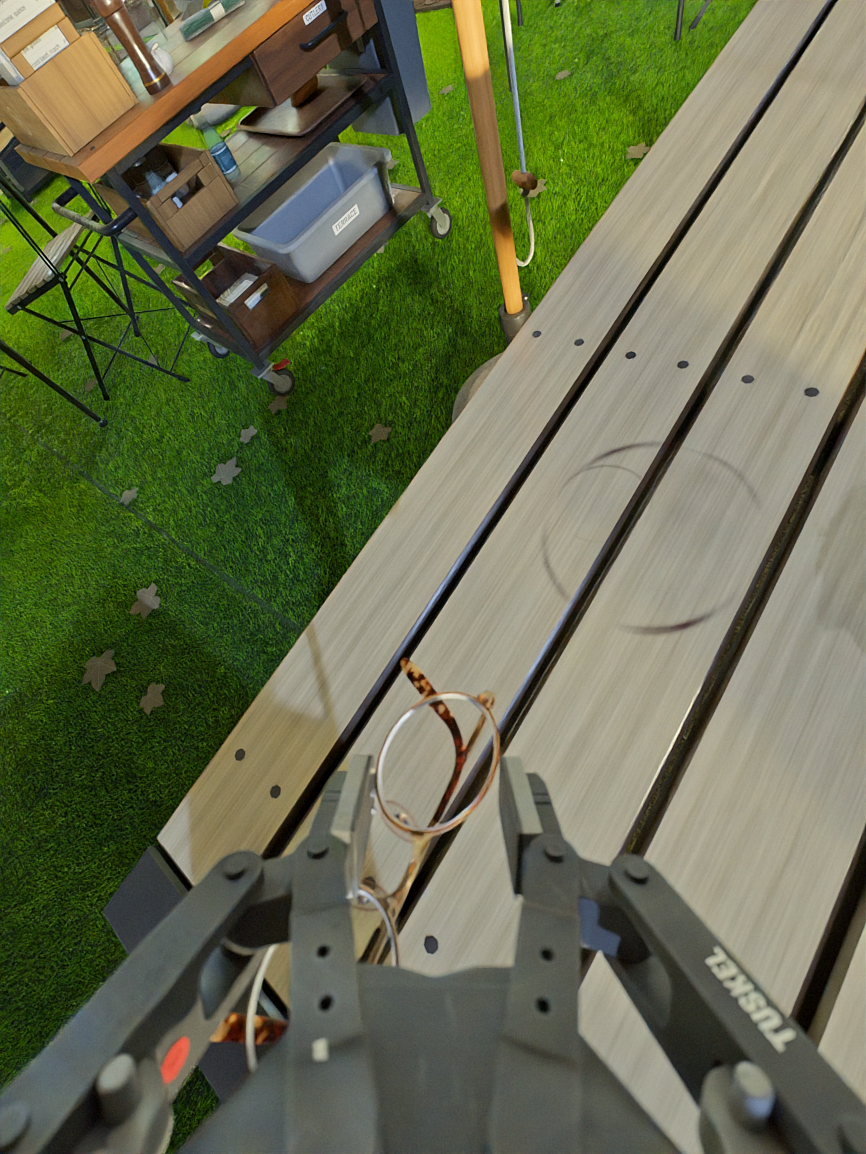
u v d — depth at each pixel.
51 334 2.515
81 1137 0.069
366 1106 0.063
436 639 0.311
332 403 1.601
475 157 1.996
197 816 0.308
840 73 0.427
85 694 1.384
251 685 1.221
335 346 1.729
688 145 0.447
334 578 1.294
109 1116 0.071
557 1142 0.059
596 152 1.762
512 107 2.074
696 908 0.218
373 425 1.498
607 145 1.754
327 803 0.138
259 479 1.543
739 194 0.400
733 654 0.261
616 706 0.263
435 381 1.499
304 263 1.543
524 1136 0.060
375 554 0.354
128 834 1.155
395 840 0.268
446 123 2.192
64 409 2.130
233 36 1.060
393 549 0.351
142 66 1.010
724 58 0.489
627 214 0.431
